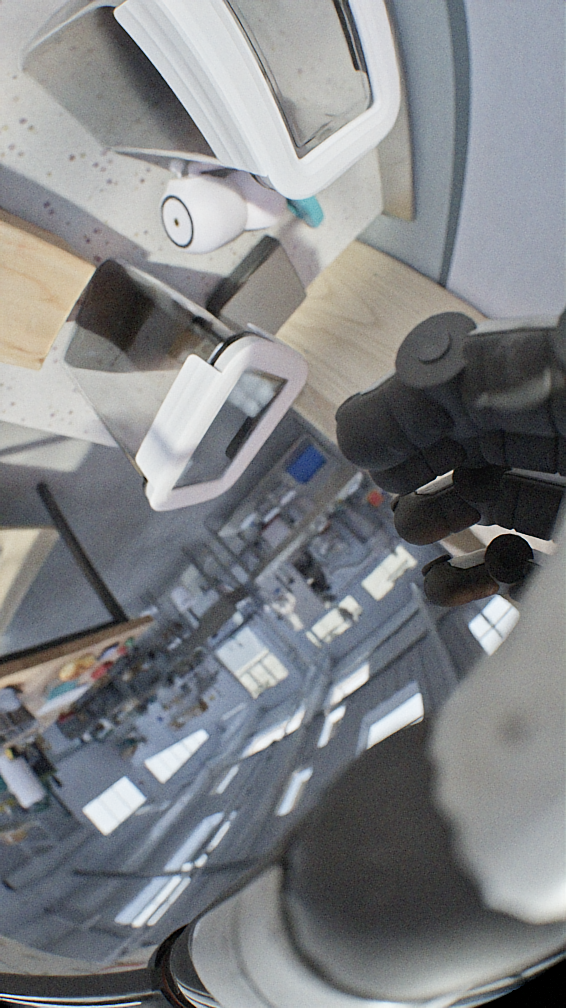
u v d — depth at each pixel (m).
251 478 3.779
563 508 0.065
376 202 0.432
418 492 0.102
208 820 4.464
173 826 4.234
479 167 0.249
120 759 6.878
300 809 3.226
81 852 3.852
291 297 0.437
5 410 0.293
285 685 9.448
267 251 0.349
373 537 8.442
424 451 0.083
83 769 5.931
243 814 3.967
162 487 0.224
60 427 0.365
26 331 0.181
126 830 5.031
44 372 0.300
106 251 0.254
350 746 4.023
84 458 1.697
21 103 0.106
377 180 0.390
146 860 3.454
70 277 0.176
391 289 0.580
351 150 0.110
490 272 0.408
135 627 1.210
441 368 0.055
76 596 2.747
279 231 0.370
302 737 5.377
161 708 6.713
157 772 7.291
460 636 4.337
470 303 0.521
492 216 0.307
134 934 0.942
